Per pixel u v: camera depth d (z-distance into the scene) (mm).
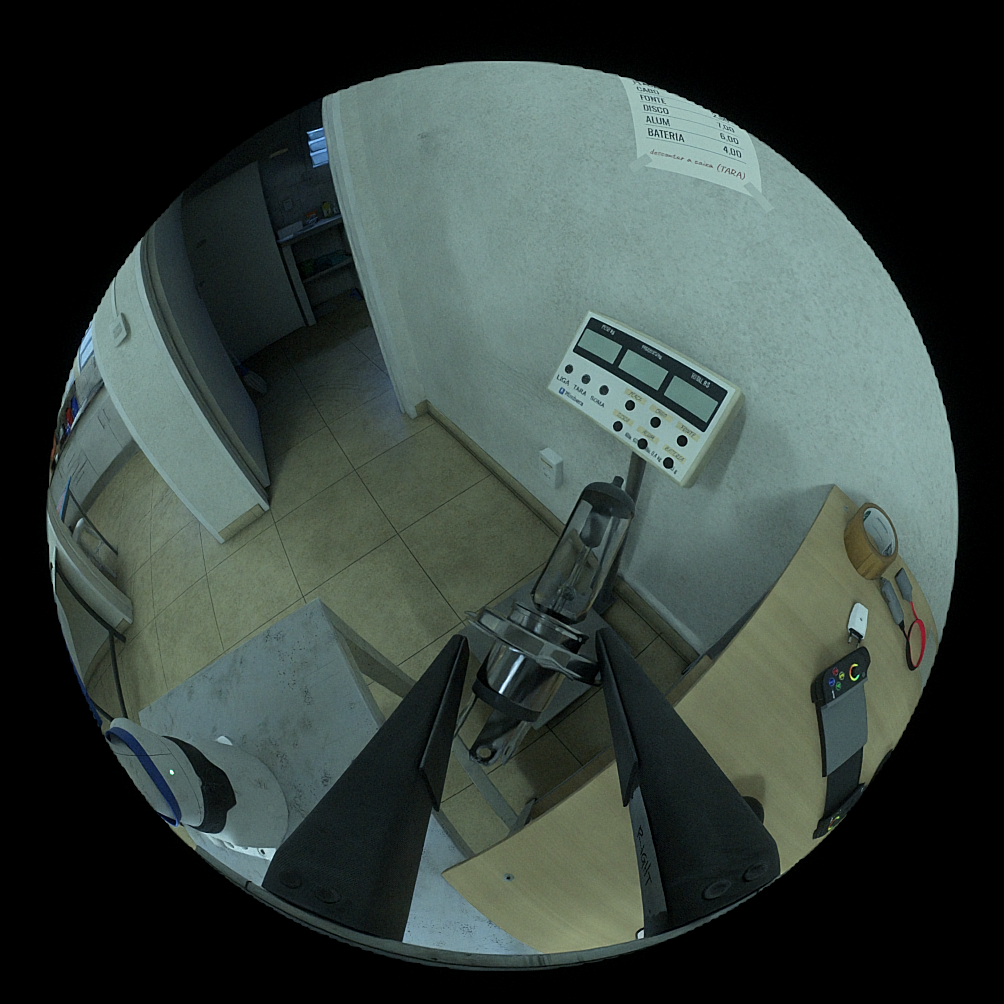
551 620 100
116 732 134
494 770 995
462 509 1560
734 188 301
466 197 745
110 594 1217
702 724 303
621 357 579
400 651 1243
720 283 444
